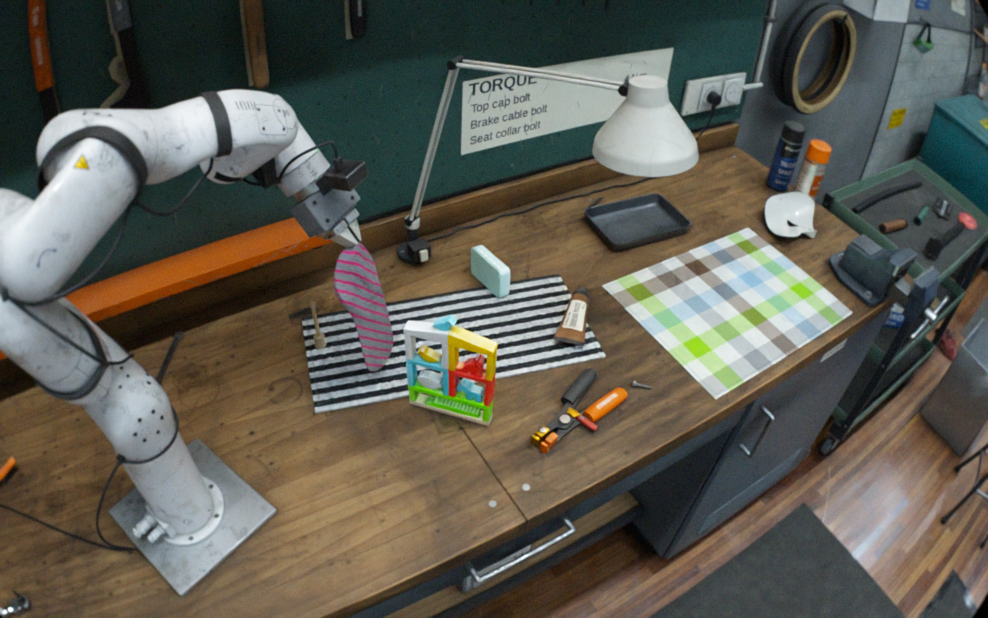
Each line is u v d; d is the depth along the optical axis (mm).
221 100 687
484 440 1072
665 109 917
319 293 1312
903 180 2043
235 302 1280
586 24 1337
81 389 624
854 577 1759
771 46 1742
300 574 874
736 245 1505
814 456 2131
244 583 853
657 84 908
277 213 1232
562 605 1732
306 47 1056
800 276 1434
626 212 1574
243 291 1291
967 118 2398
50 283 488
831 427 2054
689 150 932
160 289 1074
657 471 1205
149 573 840
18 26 719
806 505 1980
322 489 984
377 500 977
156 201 1073
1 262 448
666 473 1634
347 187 840
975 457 1931
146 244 1110
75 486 929
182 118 663
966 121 2360
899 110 2466
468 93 1297
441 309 1289
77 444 991
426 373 1067
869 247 1391
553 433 1063
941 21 2281
